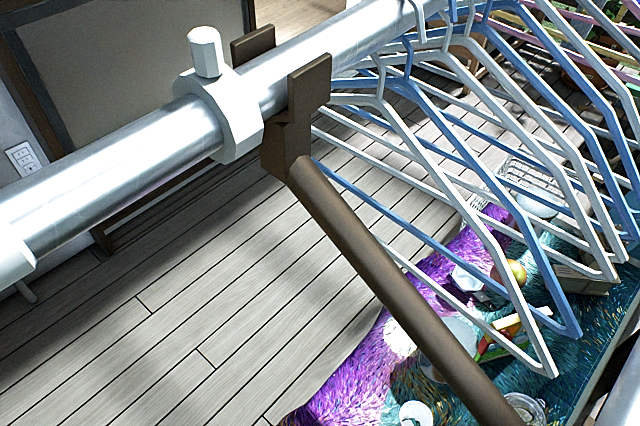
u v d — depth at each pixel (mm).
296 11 3518
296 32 3317
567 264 477
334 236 312
